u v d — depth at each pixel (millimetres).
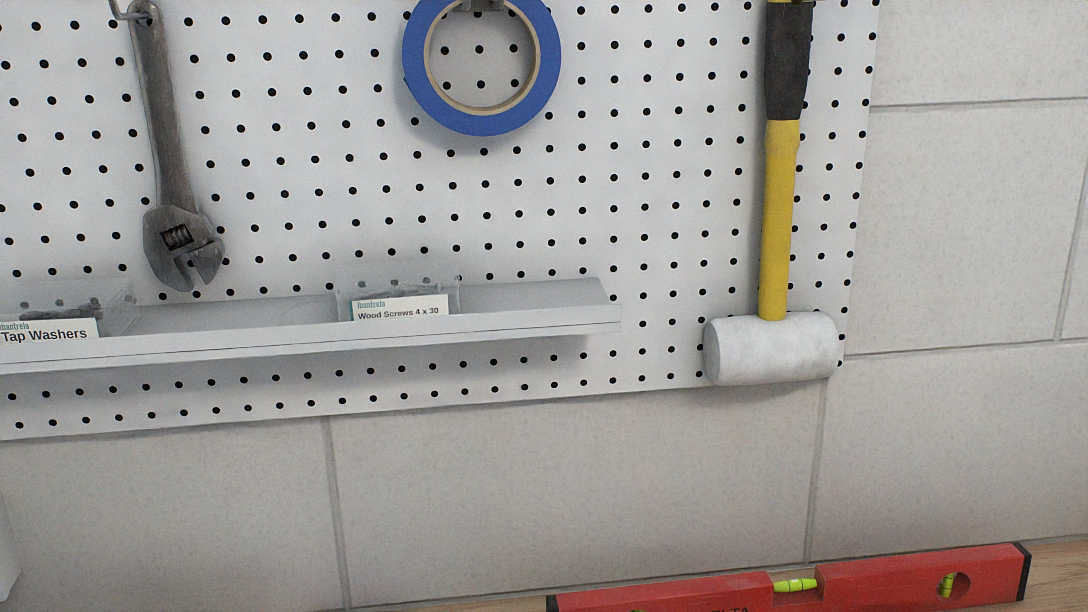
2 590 797
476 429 847
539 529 895
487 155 734
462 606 904
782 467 906
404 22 690
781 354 766
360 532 870
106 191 706
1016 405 916
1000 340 886
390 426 835
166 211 693
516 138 732
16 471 803
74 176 699
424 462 852
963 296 864
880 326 864
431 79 671
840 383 880
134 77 680
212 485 833
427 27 660
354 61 696
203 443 817
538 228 761
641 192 762
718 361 770
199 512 841
